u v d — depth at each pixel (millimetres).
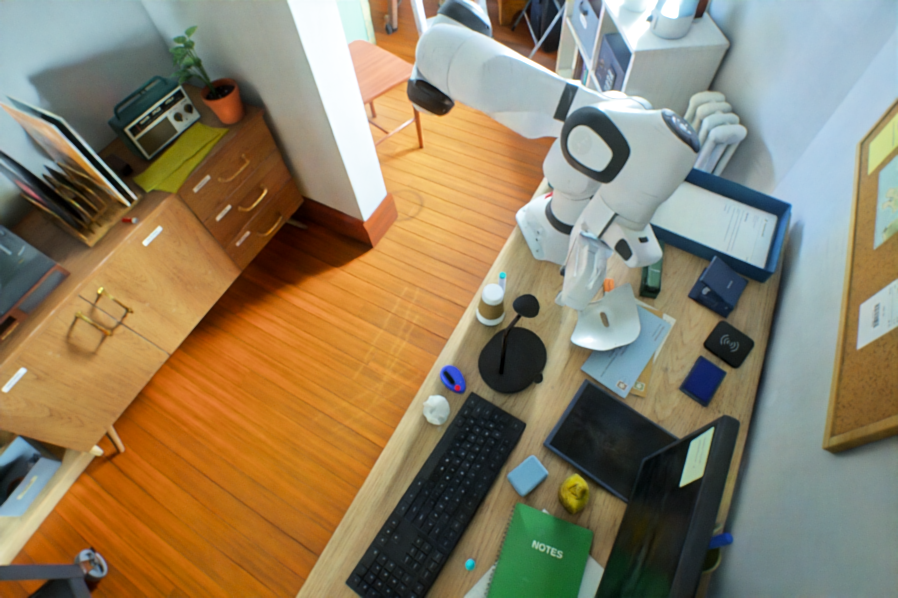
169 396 1790
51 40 1276
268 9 1213
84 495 1605
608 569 656
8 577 1097
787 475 724
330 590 797
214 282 1721
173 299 1575
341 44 1401
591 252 664
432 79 747
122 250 1328
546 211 1054
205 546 1506
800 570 587
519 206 2190
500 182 2275
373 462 1626
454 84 708
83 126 1462
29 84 1273
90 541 1524
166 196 1388
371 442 1663
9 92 1235
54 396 1298
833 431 633
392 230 2156
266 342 1892
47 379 1260
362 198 1882
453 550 821
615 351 993
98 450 1664
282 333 1910
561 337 1025
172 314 1597
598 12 2047
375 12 3180
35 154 1364
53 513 1575
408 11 3161
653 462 685
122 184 1296
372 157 1825
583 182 803
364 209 1932
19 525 1475
